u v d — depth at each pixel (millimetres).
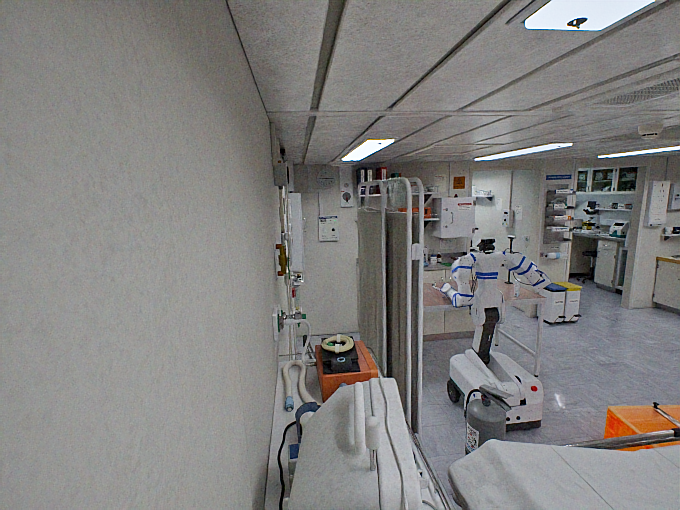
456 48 864
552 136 2357
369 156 3341
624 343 3945
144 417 213
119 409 185
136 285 213
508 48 829
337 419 549
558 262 4721
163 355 247
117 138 200
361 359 1094
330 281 4347
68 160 155
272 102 1245
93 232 171
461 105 1385
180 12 334
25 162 130
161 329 246
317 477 463
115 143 197
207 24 446
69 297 151
